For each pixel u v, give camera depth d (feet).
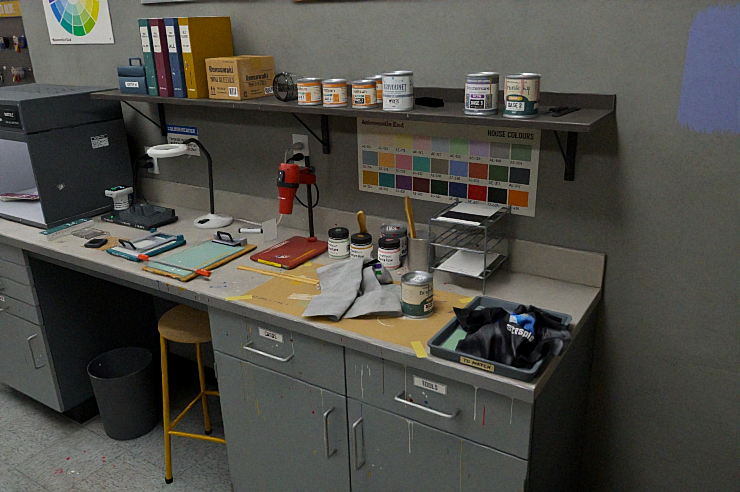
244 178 7.941
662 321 5.606
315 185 6.915
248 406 6.184
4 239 7.815
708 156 4.995
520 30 5.491
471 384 4.541
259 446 6.293
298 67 6.934
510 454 4.619
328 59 6.684
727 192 5.001
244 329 5.842
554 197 5.795
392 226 6.622
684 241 5.293
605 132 5.368
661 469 6.058
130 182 8.763
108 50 8.612
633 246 5.539
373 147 6.714
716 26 4.693
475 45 5.755
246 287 6.023
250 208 7.958
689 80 4.901
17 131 7.511
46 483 7.770
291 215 7.605
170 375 10.055
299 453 5.972
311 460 5.905
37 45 9.480
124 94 7.543
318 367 5.447
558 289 5.764
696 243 5.246
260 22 7.028
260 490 6.528
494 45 5.658
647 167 5.271
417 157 6.455
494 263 5.990
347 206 7.169
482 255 6.124
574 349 5.254
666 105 5.045
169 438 7.528
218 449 8.285
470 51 5.799
